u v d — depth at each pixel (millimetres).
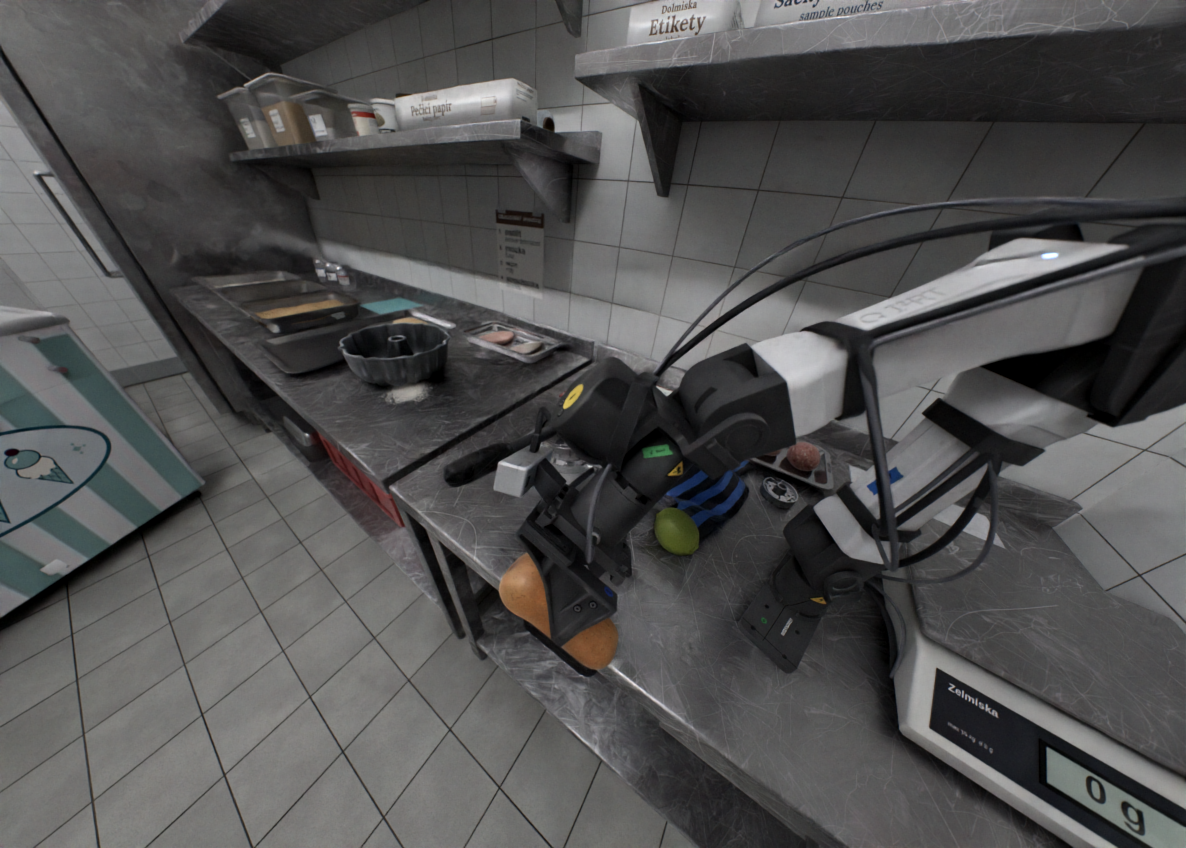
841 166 525
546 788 772
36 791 665
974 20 261
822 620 381
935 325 157
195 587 1077
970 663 295
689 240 718
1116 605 337
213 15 893
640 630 359
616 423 222
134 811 663
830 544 315
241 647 949
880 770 269
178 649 924
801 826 254
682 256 742
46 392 908
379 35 919
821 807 248
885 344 178
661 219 730
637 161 700
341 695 884
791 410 197
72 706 788
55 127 988
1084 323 156
